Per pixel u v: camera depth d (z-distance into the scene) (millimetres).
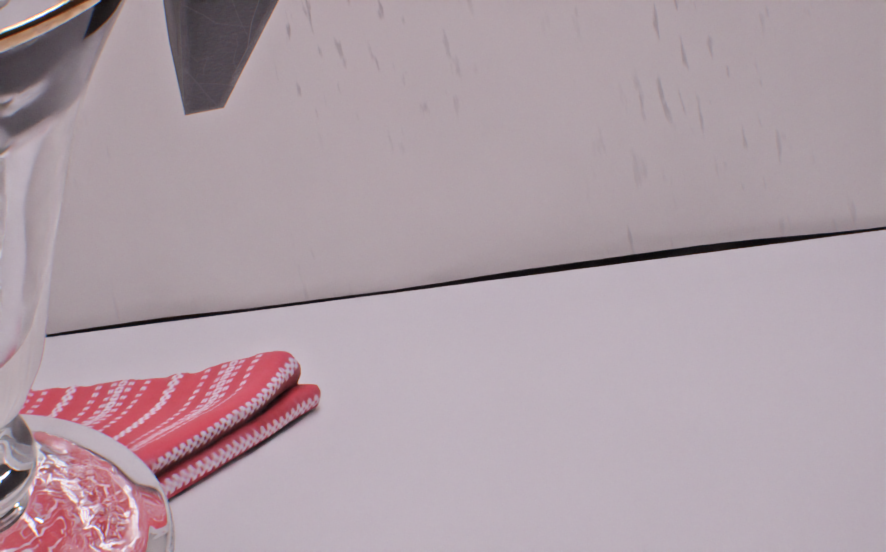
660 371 541
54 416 609
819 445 420
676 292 672
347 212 840
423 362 638
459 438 508
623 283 719
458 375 601
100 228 917
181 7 178
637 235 790
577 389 540
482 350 637
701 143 765
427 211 825
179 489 506
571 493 426
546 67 789
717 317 606
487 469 466
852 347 516
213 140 865
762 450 427
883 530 348
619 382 538
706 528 376
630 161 783
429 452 499
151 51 872
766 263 695
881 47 707
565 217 802
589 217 797
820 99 725
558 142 795
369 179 831
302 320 801
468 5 797
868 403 449
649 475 427
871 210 725
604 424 489
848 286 611
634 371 549
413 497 453
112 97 894
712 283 675
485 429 513
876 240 694
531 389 554
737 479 407
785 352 529
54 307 941
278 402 572
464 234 822
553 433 491
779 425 447
